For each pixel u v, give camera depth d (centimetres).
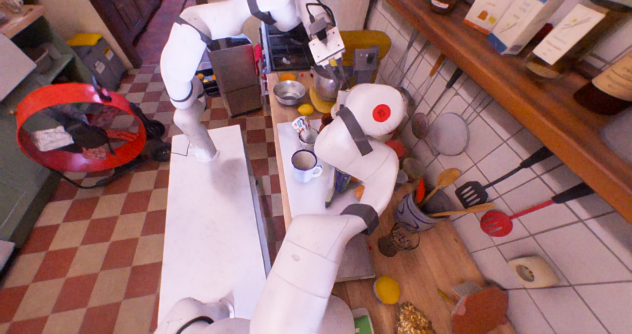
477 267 68.5
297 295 23.1
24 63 150.2
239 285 76.4
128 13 290.9
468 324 55.8
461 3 56.4
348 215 29.8
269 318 22.7
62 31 230.7
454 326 54.6
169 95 76.4
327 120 93.1
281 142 92.9
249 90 213.0
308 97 115.9
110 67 243.9
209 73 247.1
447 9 49.6
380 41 87.4
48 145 143.3
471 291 58.7
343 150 31.2
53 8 214.1
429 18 48.9
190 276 77.3
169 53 56.7
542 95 32.5
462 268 67.9
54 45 189.7
